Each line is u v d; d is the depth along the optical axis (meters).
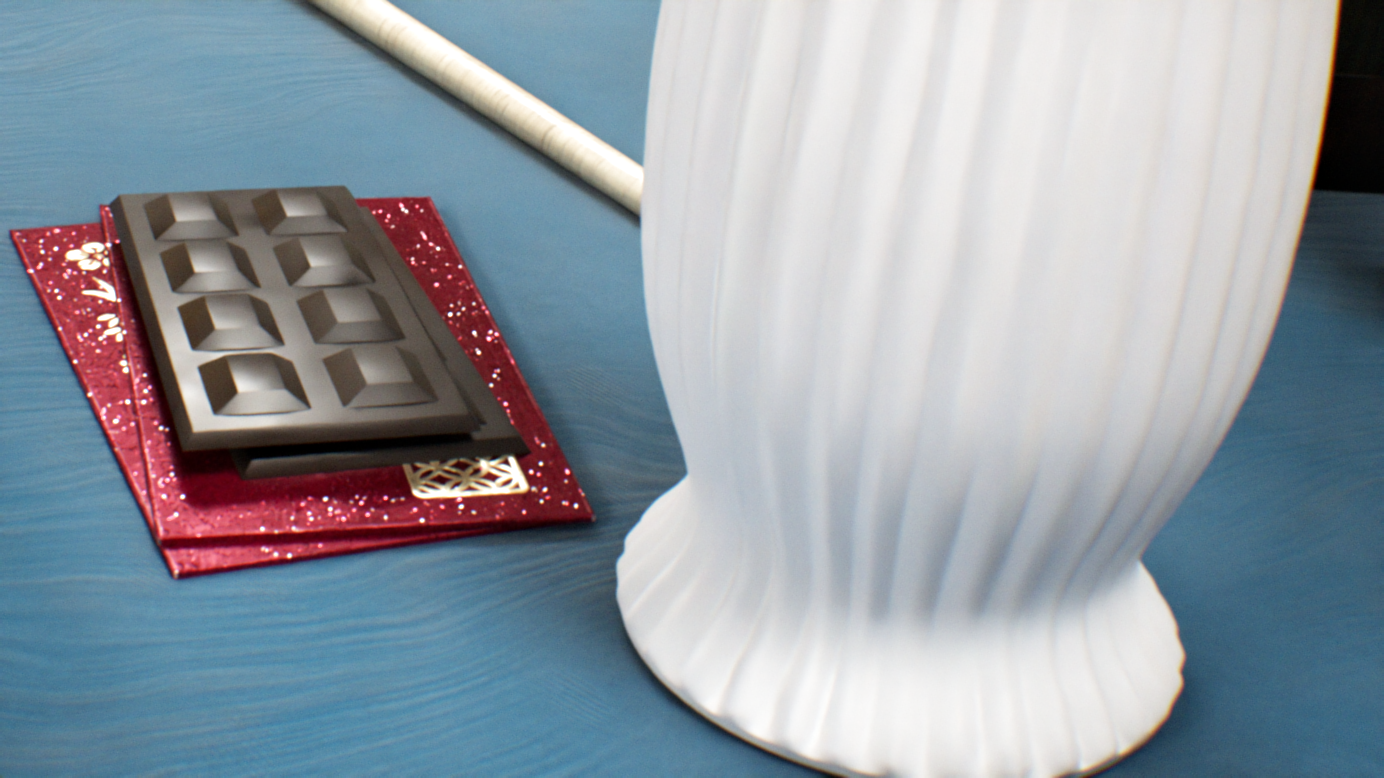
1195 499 0.498
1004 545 0.384
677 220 0.395
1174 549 0.478
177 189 0.628
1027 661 0.399
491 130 0.683
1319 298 0.602
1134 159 0.347
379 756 0.397
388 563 0.455
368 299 0.525
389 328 0.515
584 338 0.555
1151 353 0.363
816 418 0.378
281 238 0.564
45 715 0.403
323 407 0.483
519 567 0.457
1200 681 0.433
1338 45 0.645
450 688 0.417
